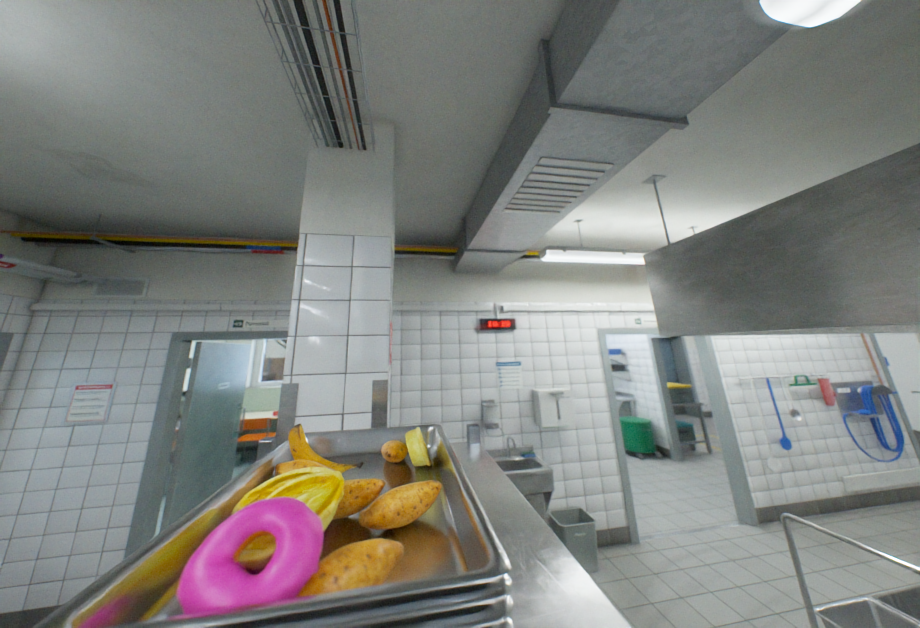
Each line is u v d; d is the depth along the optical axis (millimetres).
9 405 1887
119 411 1974
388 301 1023
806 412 2870
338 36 890
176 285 2231
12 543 1727
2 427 1854
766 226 1090
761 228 1105
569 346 2634
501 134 1311
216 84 1038
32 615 1666
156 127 1227
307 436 685
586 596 334
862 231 861
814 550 2179
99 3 794
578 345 2652
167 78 1012
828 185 931
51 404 1924
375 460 644
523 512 509
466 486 403
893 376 4120
